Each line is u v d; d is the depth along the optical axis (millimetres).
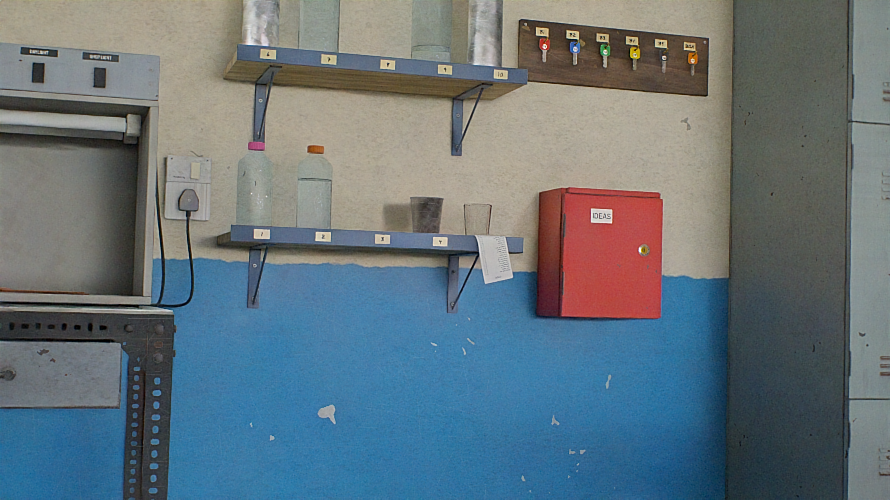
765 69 2732
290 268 2543
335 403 2561
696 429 2812
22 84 2008
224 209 2507
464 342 2651
